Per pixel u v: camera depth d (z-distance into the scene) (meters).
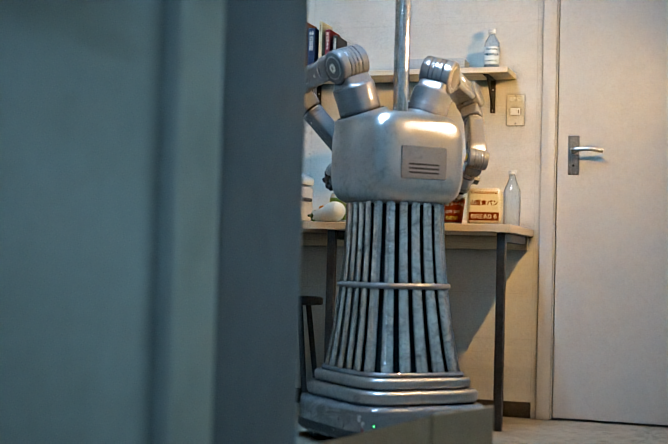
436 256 3.808
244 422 2.004
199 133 1.683
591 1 4.566
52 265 1.391
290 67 2.183
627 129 4.500
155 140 1.628
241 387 1.991
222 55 1.753
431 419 2.631
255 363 2.046
